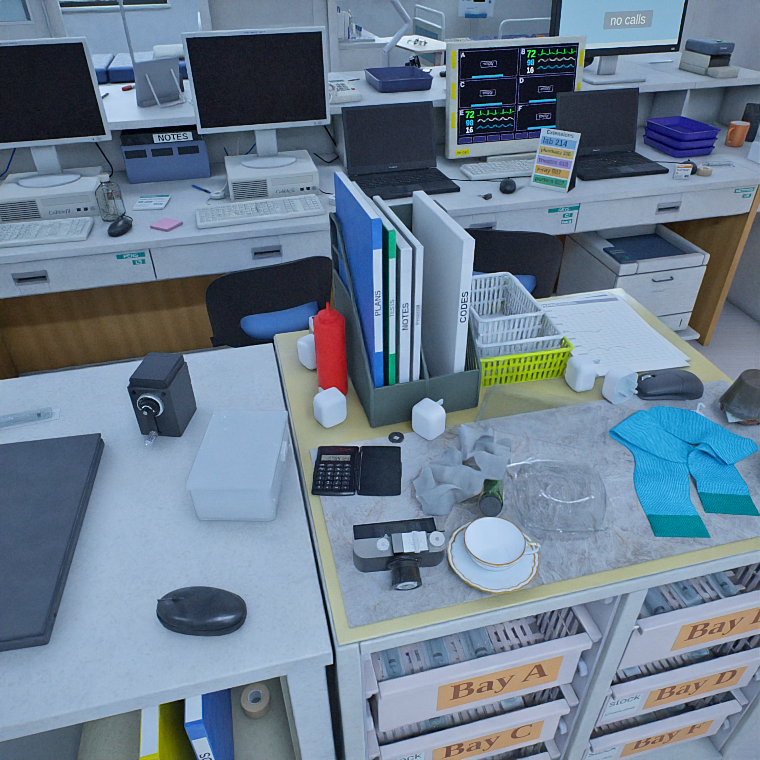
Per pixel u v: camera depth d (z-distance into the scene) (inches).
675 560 33.40
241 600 30.99
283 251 85.22
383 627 30.43
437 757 41.28
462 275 38.07
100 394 46.50
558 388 46.01
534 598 31.63
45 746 37.91
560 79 99.72
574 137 88.62
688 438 40.84
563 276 119.81
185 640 30.21
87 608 31.72
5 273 78.21
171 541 35.15
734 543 34.26
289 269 72.78
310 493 37.76
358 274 39.75
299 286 75.13
